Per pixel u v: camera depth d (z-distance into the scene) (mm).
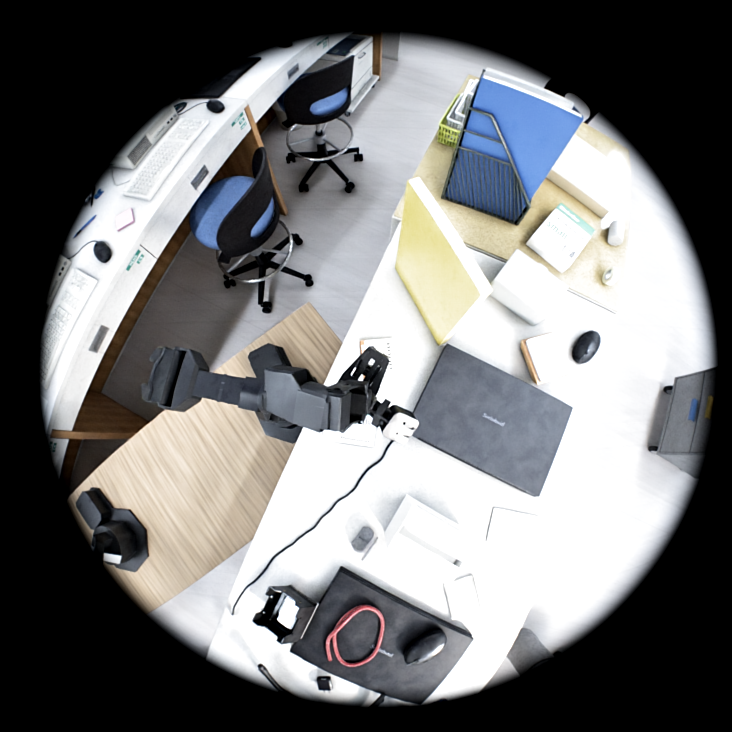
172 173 1004
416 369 774
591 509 1558
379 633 621
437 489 717
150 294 1726
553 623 1426
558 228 820
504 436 717
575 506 1560
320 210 1883
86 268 922
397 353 781
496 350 789
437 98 2130
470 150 683
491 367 750
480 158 702
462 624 653
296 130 2025
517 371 779
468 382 741
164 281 1767
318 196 1905
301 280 1783
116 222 949
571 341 799
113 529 719
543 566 683
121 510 787
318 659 604
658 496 1571
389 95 2122
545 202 884
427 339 790
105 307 944
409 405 755
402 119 2066
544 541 695
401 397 759
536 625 1425
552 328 805
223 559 782
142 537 775
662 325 1792
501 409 730
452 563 602
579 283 831
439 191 879
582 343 770
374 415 438
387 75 2180
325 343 912
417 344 787
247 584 661
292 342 910
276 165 1954
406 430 446
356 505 706
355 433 733
